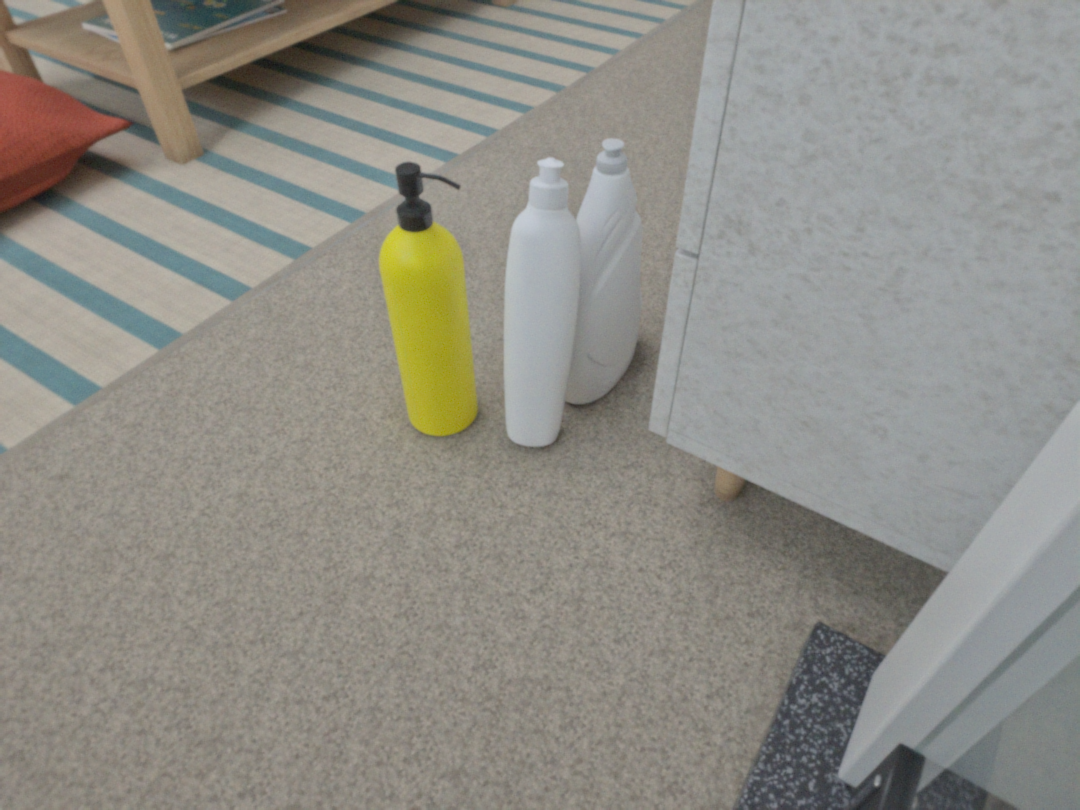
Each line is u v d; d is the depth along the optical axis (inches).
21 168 40.43
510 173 46.01
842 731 20.52
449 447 30.05
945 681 14.79
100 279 38.17
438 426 29.93
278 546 26.73
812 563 26.13
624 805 20.65
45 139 41.11
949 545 20.73
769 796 19.36
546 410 28.55
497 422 31.02
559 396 28.40
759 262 18.60
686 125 50.60
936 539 20.86
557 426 29.38
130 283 37.91
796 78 15.39
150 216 42.47
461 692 22.93
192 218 42.29
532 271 25.04
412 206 24.00
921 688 15.36
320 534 27.09
